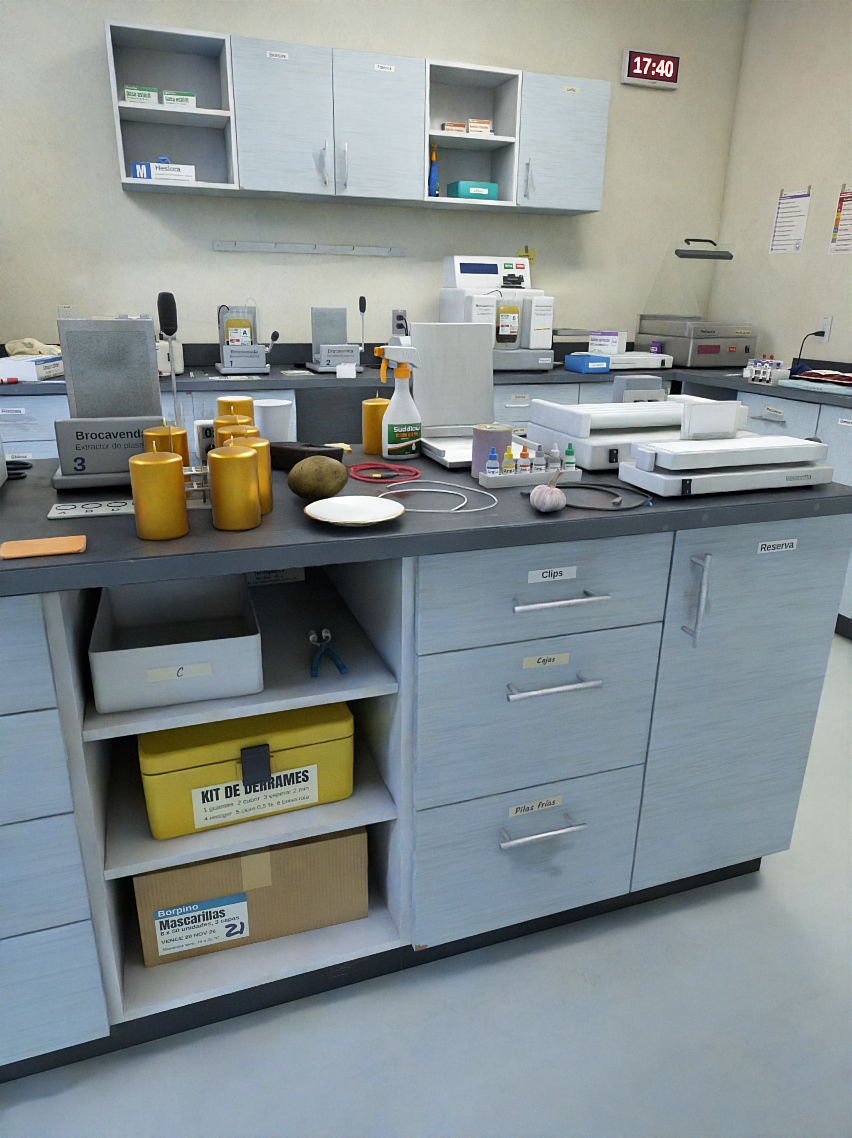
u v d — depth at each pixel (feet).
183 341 11.476
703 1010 4.564
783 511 4.261
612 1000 4.617
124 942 4.429
